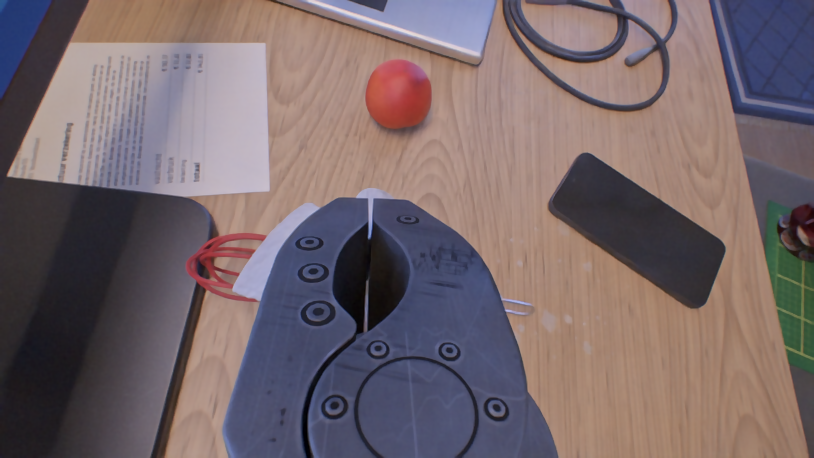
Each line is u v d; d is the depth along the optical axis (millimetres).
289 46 389
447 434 81
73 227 292
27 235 285
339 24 408
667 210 376
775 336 359
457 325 104
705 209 396
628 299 350
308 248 124
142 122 339
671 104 437
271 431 78
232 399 82
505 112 400
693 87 451
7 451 243
